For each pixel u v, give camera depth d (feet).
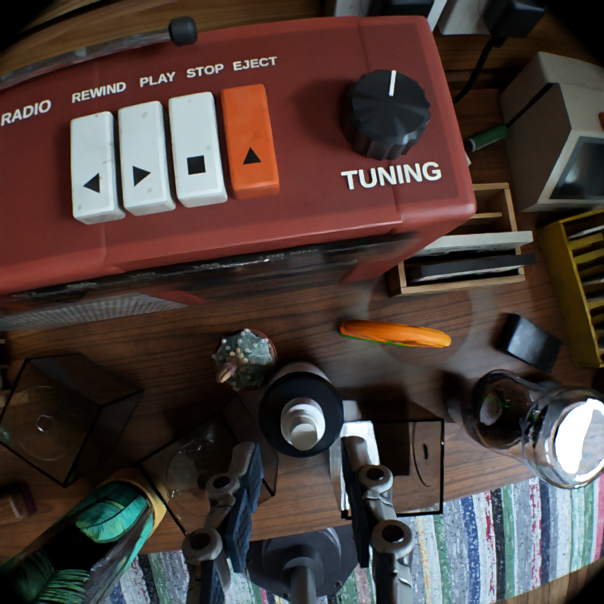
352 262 0.690
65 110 0.470
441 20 0.791
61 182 0.464
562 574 3.404
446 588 3.389
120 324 1.091
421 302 1.107
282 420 0.676
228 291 0.975
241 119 0.439
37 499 1.057
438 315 1.105
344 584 3.382
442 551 3.411
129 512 0.852
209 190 0.435
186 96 0.441
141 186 0.433
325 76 0.478
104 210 0.433
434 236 0.570
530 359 1.084
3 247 0.458
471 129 1.139
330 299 1.103
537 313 1.110
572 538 3.428
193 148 0.437
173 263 0.511
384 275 1.109
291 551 2.979
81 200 0.432
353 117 0.426
